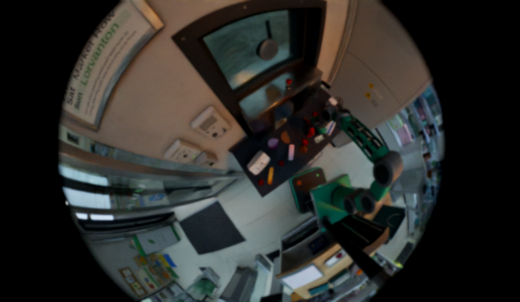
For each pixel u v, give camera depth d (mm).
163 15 63
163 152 388
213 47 3161
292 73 512
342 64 535
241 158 788
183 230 1634
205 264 1333
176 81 226
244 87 552
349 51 390
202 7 95
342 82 665
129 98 152
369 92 461
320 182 1173
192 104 323
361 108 630
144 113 218
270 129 710
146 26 57
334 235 316
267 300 326
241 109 518
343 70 569
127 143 223
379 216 362
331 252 455
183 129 379
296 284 394
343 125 357
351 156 1332
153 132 288
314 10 181
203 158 574
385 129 984
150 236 1001
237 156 798
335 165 1381
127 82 121
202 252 1430
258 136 684
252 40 2706
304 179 1235
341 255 394
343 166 1339
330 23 228
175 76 212
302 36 358
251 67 589
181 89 255
